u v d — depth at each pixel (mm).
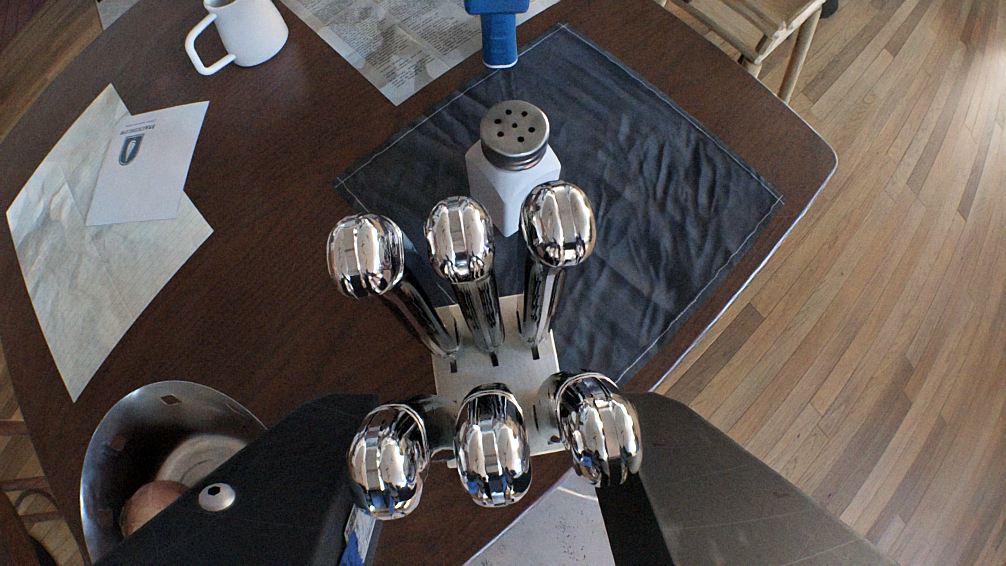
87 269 351
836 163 375
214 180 373
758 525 58
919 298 1104
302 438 80
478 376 199
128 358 327
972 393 1011
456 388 198
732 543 56
